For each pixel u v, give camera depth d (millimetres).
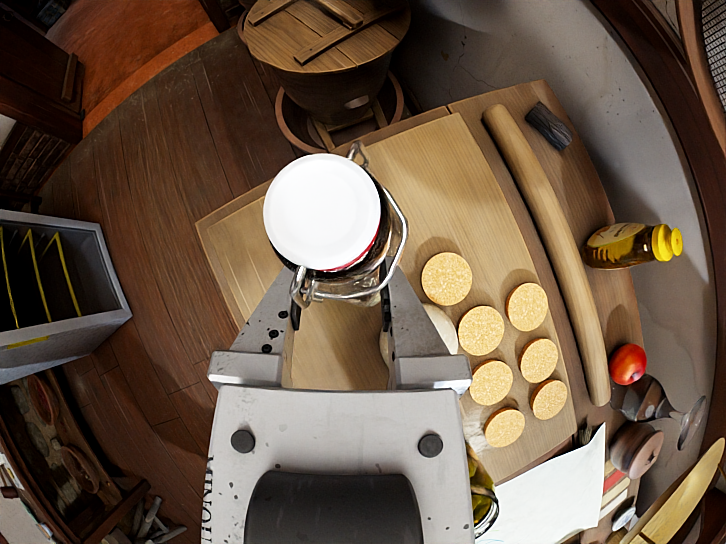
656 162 264
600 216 362
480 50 520
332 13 462
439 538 50
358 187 64
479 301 328
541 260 363
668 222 282
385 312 118
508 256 327
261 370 92
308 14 493
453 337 299
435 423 72
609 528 373
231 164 1097
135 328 1109
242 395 74
